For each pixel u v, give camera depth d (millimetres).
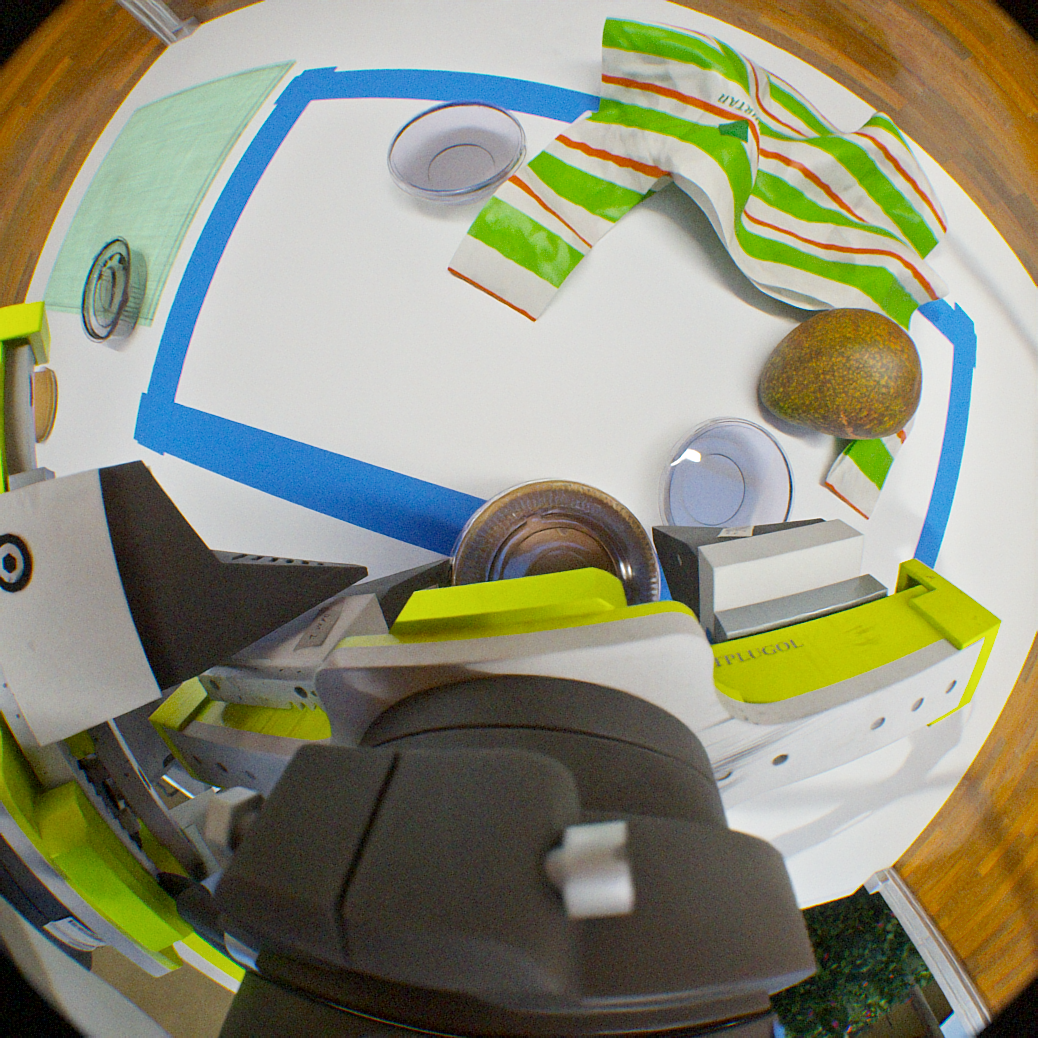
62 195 169
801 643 64
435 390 223
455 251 211
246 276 210
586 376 222
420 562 237
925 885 227
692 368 220
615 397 223
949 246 195
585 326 218
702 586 88
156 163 183
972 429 221
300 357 219
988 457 224
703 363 220
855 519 233
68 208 180
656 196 204
